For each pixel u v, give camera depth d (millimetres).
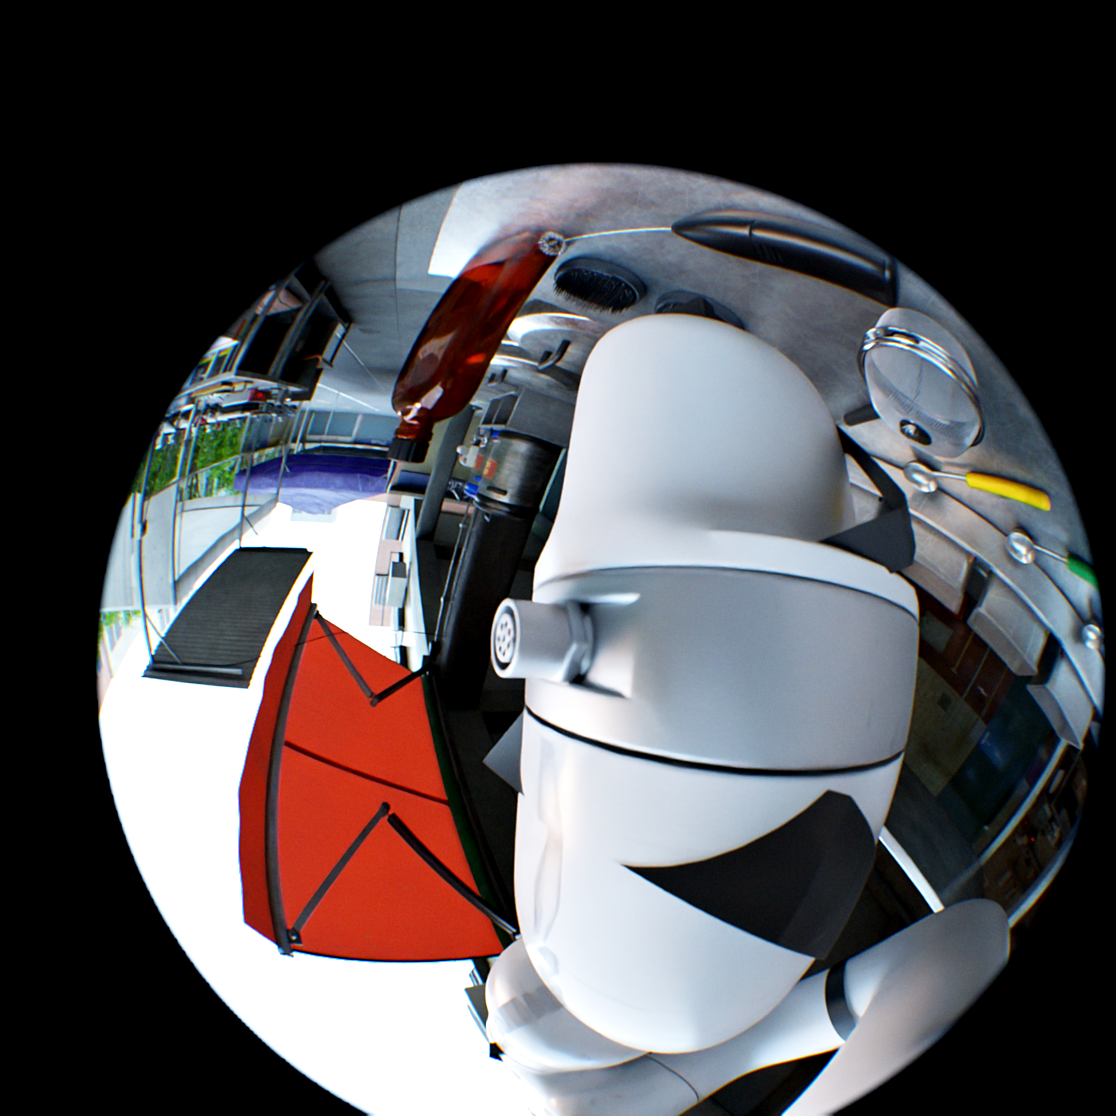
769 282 91
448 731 2245
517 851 62
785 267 54
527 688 58
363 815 1333
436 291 1004
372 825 1202
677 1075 96
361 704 1900
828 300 78
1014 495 77
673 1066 106
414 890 1243
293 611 1417
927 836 234
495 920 1280
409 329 1700
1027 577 118
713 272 105
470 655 2552
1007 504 102
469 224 60
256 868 556
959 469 138
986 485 107
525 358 563
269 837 746
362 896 982
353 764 1514
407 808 1640
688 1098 75
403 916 1069
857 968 90
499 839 1974
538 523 9922
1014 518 103
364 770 1557
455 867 1592
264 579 1861
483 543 2099
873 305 54
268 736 993
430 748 2244
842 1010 74
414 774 1902
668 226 64
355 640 2274
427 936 1074
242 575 1727
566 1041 63
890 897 2335
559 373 619
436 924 1172
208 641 1124
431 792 1917
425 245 426
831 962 1902
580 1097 78
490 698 3157
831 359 145
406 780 1798
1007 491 84
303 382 1205
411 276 728
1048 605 94
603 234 78
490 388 957
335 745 1482
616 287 153
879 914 2494
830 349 133
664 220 58
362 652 2262
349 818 1242
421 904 1206
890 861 2724
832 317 93
